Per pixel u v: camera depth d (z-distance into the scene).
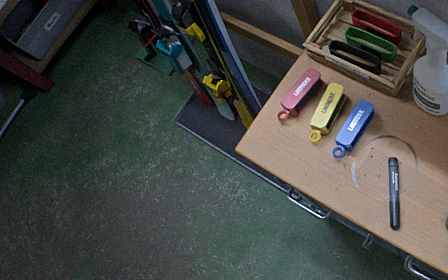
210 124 1.746
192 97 1.780
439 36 0.582
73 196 1.690
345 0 0.848
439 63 0.658
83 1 1.830
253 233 1.622
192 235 1.626
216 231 1.628
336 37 0.869
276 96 0.846
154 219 1.649
